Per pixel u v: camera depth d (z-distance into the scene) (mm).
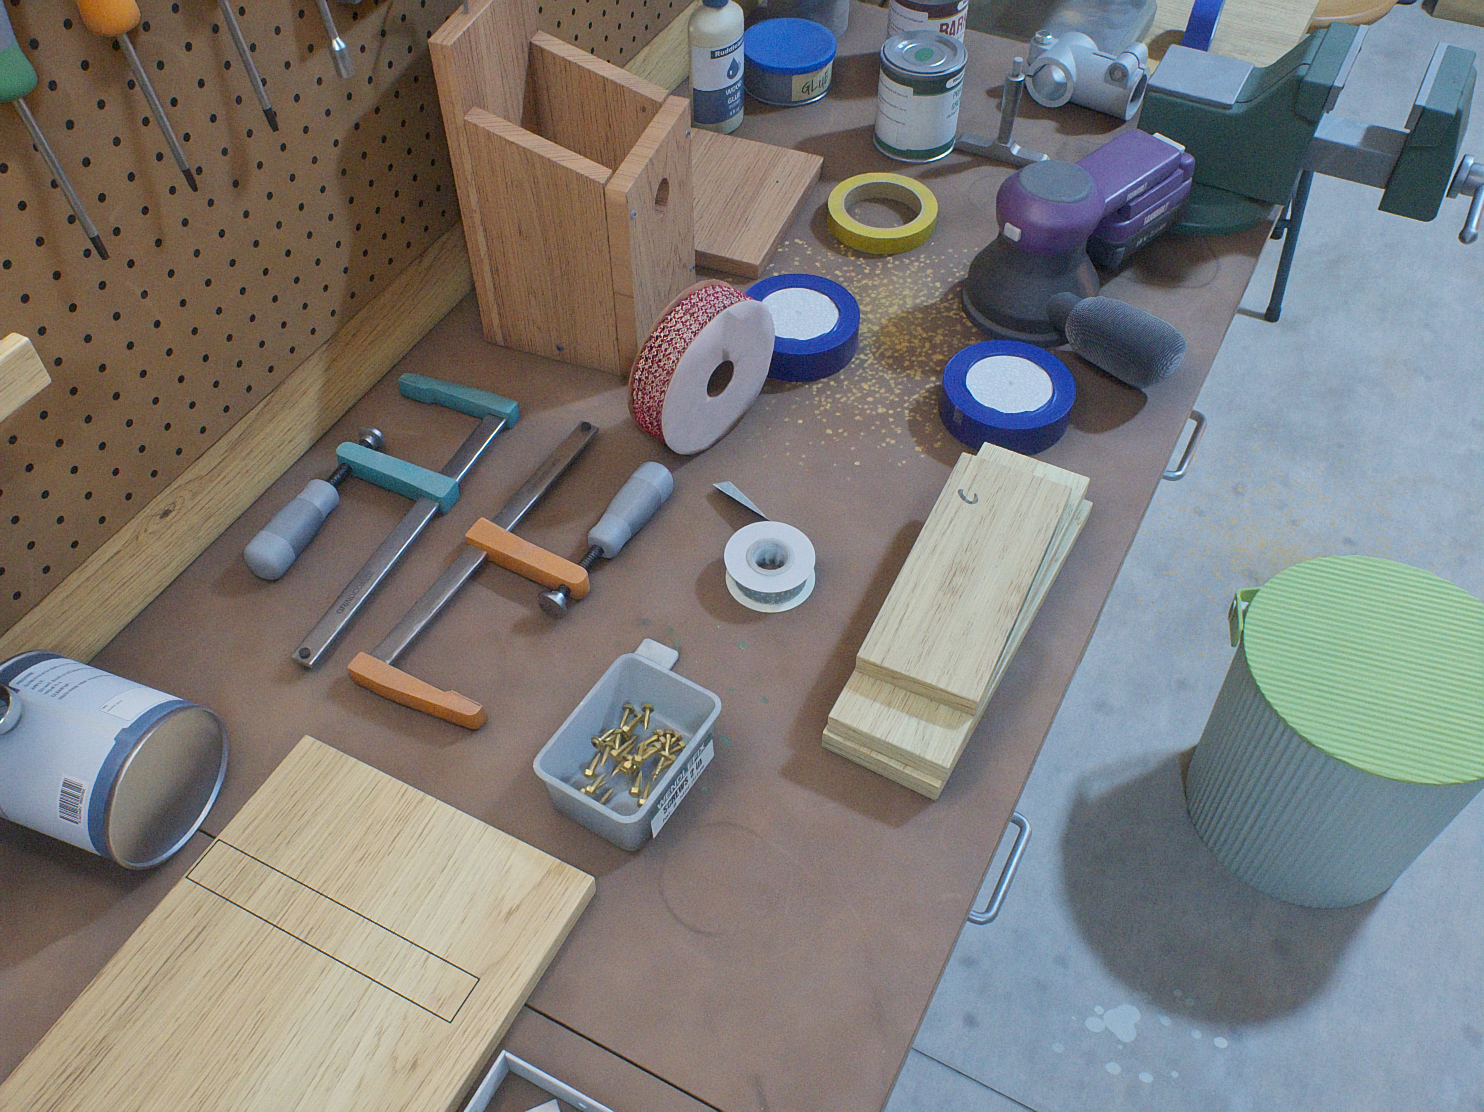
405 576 1051
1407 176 1230
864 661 931
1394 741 1580
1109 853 1888
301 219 1022
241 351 1015
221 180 937
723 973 843
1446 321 2614
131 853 852
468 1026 804
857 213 1353
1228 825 1817
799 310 1207
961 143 1415
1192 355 1214
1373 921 1824
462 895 857
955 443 1143
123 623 1014
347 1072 787
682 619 1023
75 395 890
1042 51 1456
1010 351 1169
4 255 806
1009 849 1892
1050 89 1480
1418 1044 1720
